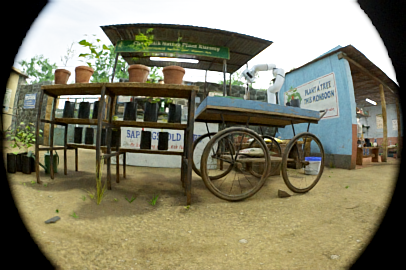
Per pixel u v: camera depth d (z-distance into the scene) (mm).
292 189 1453
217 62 4358
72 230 596
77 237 559
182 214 1078
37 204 686
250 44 3132
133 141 2974
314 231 723
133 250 592
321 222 812
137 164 2965
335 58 2979
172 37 3074
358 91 5005
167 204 1241
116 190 1418
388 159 3489
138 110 4581
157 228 840
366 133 6724
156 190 1596
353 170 2504
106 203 1065
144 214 1005
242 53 3627
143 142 1843
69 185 1256
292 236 724
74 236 556
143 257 556
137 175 2191
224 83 3170
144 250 610
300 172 2792
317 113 1625
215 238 772
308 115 1599
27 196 716
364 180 1603
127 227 789
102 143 1775
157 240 712
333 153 3157
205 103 1482
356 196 1111
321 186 1679
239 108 1471
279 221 934
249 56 3773
